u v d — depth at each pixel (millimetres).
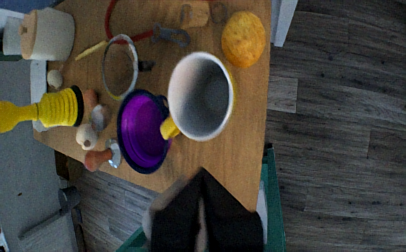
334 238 976
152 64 323
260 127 310
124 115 363
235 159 331
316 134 969
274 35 865
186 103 283
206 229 118
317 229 1013
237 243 73
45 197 1607
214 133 226
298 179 1031
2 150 1133
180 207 96
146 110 380
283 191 1069
